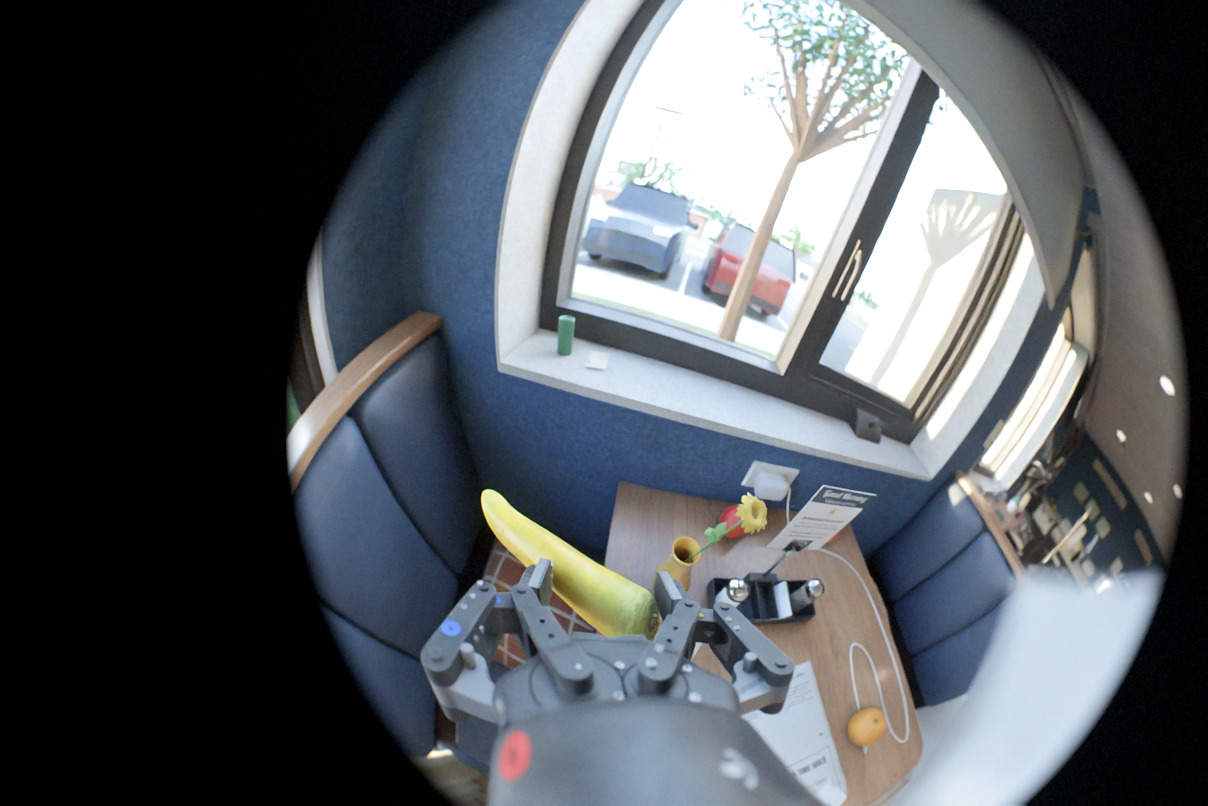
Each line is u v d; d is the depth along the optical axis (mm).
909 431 784
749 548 510
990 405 568
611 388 404
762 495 525
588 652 63
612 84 202
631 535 426
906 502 767
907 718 260
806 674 331
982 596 464
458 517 327
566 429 419
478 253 216
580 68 135
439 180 112
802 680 321
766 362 618
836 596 484
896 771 163
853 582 528
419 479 209
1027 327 421
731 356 556
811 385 625
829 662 359
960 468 734
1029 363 499
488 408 360
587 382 388
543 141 187
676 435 462
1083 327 507
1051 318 403
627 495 484
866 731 215
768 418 540
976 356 605
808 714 271
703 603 386
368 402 93
